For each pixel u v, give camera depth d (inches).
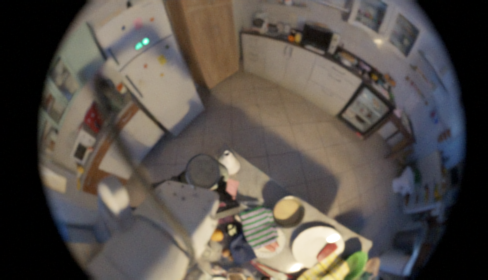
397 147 48.20
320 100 66.63
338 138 62.36
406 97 30.20
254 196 23.03
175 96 48.84
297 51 52.11
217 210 5.62
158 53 29.56
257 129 66.00
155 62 30.96
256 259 16.58
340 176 52.11
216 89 82.56
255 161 57.90
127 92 37.24
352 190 47.82
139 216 2.69
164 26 23.58
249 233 17.84
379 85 35.86
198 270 13.75
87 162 19.77
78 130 15.60
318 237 17.68
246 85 83.36
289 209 20.51
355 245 14.81
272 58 65.85
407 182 29.86
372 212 39.40
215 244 18.13
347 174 52.19
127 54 19.41
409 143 30.75
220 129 66.55
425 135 23.77
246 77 88.17
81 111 17.18
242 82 85.20
